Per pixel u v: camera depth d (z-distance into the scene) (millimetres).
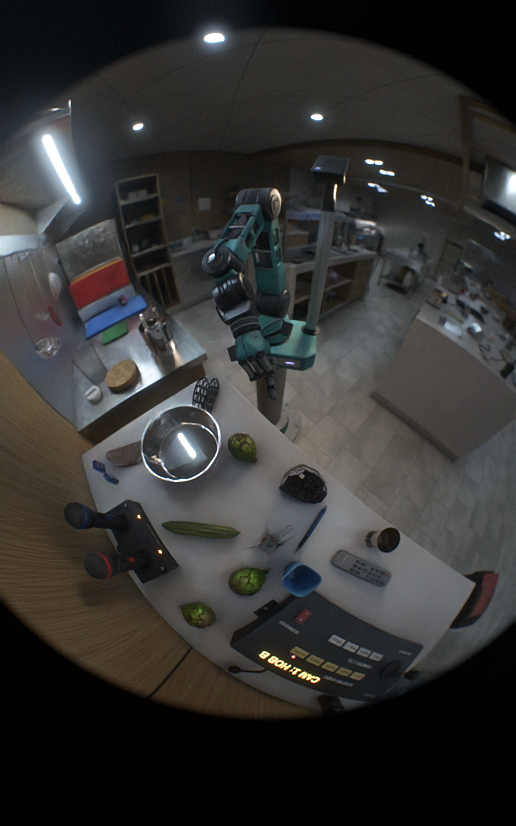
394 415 1596
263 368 411
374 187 3213
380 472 1252
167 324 672
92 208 1291
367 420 1574
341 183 381
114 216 1601
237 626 181
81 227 1352
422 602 154
